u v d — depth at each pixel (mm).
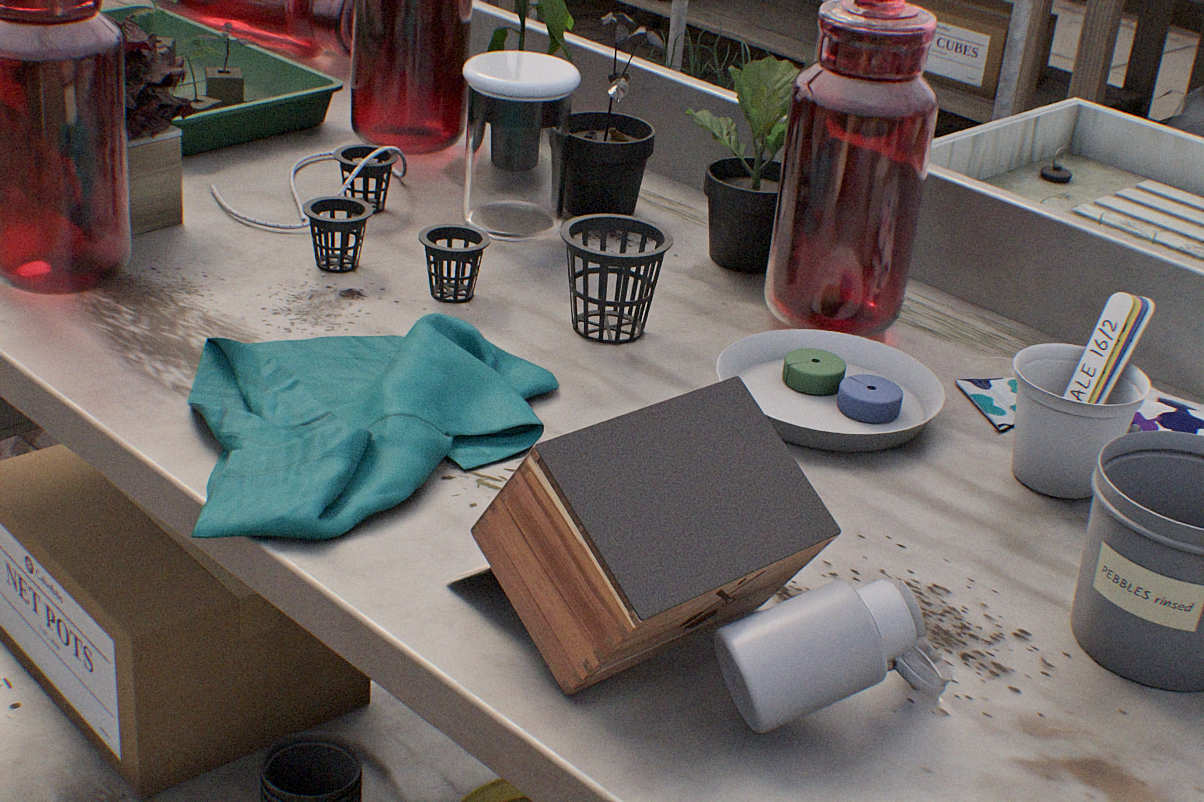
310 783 1633
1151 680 991
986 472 1210
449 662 958
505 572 952
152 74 1412
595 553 886
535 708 928
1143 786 912
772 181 1519
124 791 1733
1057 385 1223
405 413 1138
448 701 948
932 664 981
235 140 1662
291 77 1772
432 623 990
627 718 928
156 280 1376
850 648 897
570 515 894
